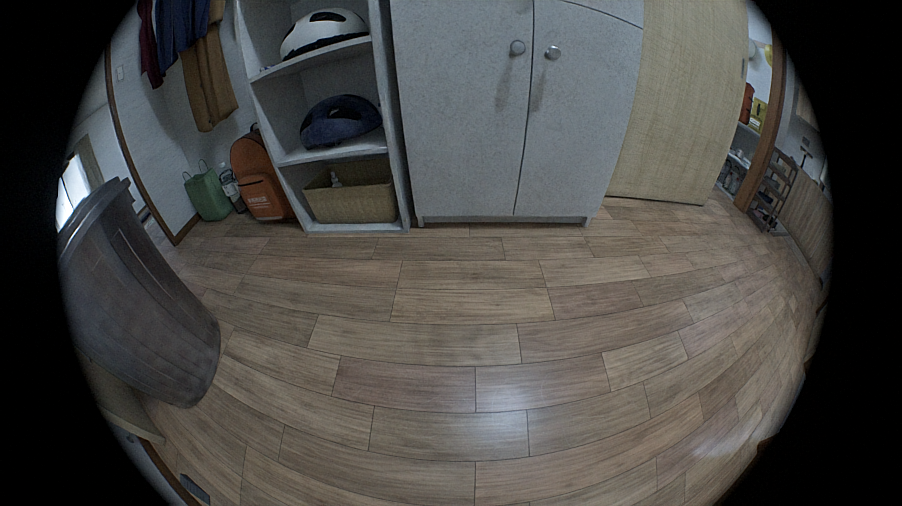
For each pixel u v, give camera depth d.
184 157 0.783
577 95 0.438
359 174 0.889
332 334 0.491
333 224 0.804
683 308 0.438
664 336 0.396
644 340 0.406
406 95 0.475
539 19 0.324
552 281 0.588
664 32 0.343
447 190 0.661
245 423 0.271
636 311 0.475
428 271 0.641
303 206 0.757
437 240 0.737
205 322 0.386
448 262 0.663
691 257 0.582
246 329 0.472
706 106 0.470
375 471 0.257
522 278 0.604
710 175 0.699
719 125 0.496
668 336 0.392
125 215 0.148
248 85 0.398
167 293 0.263
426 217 0.794
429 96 0.477
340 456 0.272
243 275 0.630
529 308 0.531
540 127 0.511
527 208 0.691
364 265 0.665
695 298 0.449
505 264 0.647
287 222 0.863
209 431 0.208
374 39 0.369
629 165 0.780
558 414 0.328
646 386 0.317
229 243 0.774
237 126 0.734
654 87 0.521
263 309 0.531
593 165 0.566
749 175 0.661
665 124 0.610
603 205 0.861
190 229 0.897
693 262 0.561
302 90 0.648
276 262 0.680
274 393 0.353
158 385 0.146
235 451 0.202
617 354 0.400
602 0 0.247
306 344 0.464
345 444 0.295
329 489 0.208
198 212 0.887
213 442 0.190
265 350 0.435
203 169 0.874
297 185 0.713
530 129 0.518
